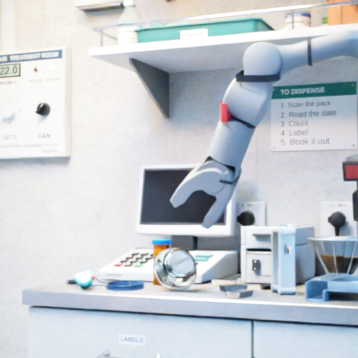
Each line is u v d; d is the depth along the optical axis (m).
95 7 2.015
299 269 1.612
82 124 2.074
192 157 1.944
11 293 2.150
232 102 1.304
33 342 1.507
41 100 2.086
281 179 1.851
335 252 1.494
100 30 1.751
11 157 2.122
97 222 2.048
